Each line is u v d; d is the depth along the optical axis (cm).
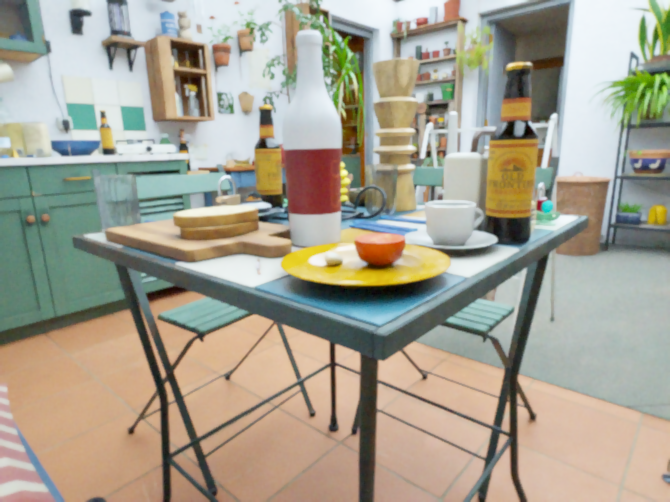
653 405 139.8
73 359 184.4
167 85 262.6
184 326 104.5
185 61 281.2
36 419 142.3
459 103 426.4
